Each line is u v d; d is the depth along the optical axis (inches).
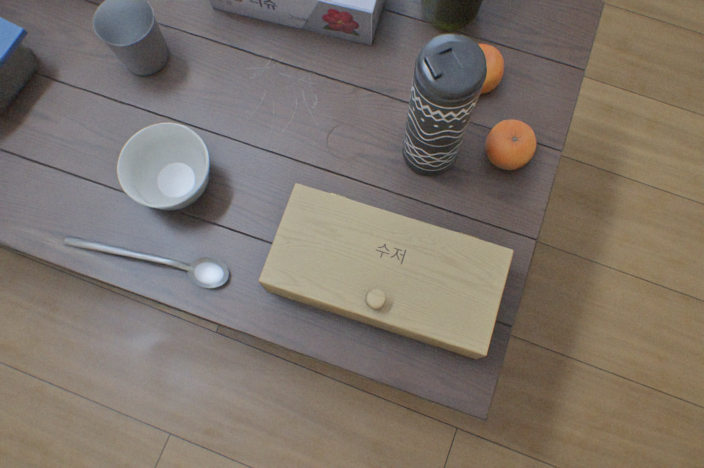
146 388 39.44
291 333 27.54
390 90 31.01
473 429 38.72
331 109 30.71
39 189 29.50
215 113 30.65
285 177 29.67
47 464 38.14
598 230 42.44
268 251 28.62
